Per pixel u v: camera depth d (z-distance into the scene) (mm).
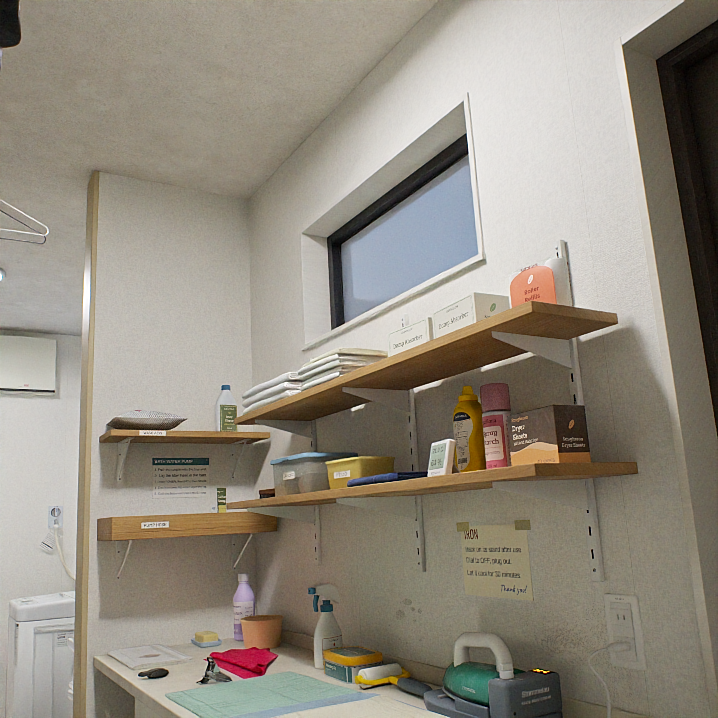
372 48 1974
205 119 2277
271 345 2568
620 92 1285
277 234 2587
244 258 2798
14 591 4190
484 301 1368
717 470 1153
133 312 2524
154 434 2280
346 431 2063
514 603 1433
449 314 1430
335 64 2036
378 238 2225
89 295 2454
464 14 1704
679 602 1119
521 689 1218
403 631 1756
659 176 1245
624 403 1236
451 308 1425
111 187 2579
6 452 4327
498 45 1589
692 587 1102
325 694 1562
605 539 1251
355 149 2126
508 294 1510
